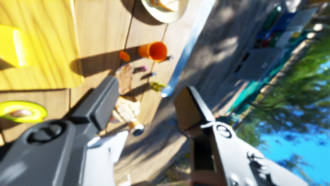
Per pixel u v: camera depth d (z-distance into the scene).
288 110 7.010
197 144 0.059
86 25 0.247
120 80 0.364
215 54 2.020
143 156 2.591
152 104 0.565
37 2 0.183
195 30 0.831
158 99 0.573
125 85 0.386
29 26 0.191
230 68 2.933
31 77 0.228
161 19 0.330
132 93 0.441
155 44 0.324
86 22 0.245
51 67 0.238
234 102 6.743
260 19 2.390
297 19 2.491
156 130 2.252
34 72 0.226
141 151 2.365
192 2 0.381
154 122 2.021
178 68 0.956
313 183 4.481
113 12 0.264
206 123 0.054
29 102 0.240
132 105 0.383
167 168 5.218
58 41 0.223
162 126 2.323
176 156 4.969
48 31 0.208
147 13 0.312
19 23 0.184
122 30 0.297
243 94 7.239
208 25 1.471
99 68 0.314
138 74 0.408
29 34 0.196
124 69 0.351
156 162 3.532
